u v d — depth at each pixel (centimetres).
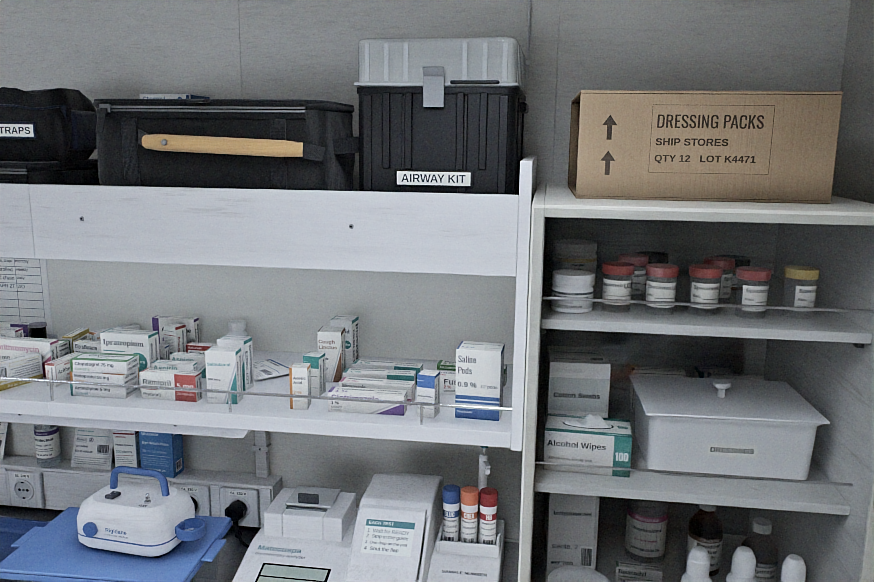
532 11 142.9
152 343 144.2
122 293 165.7
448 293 155.1
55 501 171.2
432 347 157.8
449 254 115.4
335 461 166.5
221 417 126.3
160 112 120.9
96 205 122.2
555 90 145.0
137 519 131.6
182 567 130.8
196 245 121.0
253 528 167.8
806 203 103.6
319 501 146.8
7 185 123.8
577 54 143.2
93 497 136.5
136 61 155.8
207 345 151.3
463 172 118.4
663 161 104.9
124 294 165.6
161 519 132.1
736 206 97.6
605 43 142.1
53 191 122.8
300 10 149.1
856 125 130.0
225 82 154.0
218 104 119.3
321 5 148.3
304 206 117.2
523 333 116.0
